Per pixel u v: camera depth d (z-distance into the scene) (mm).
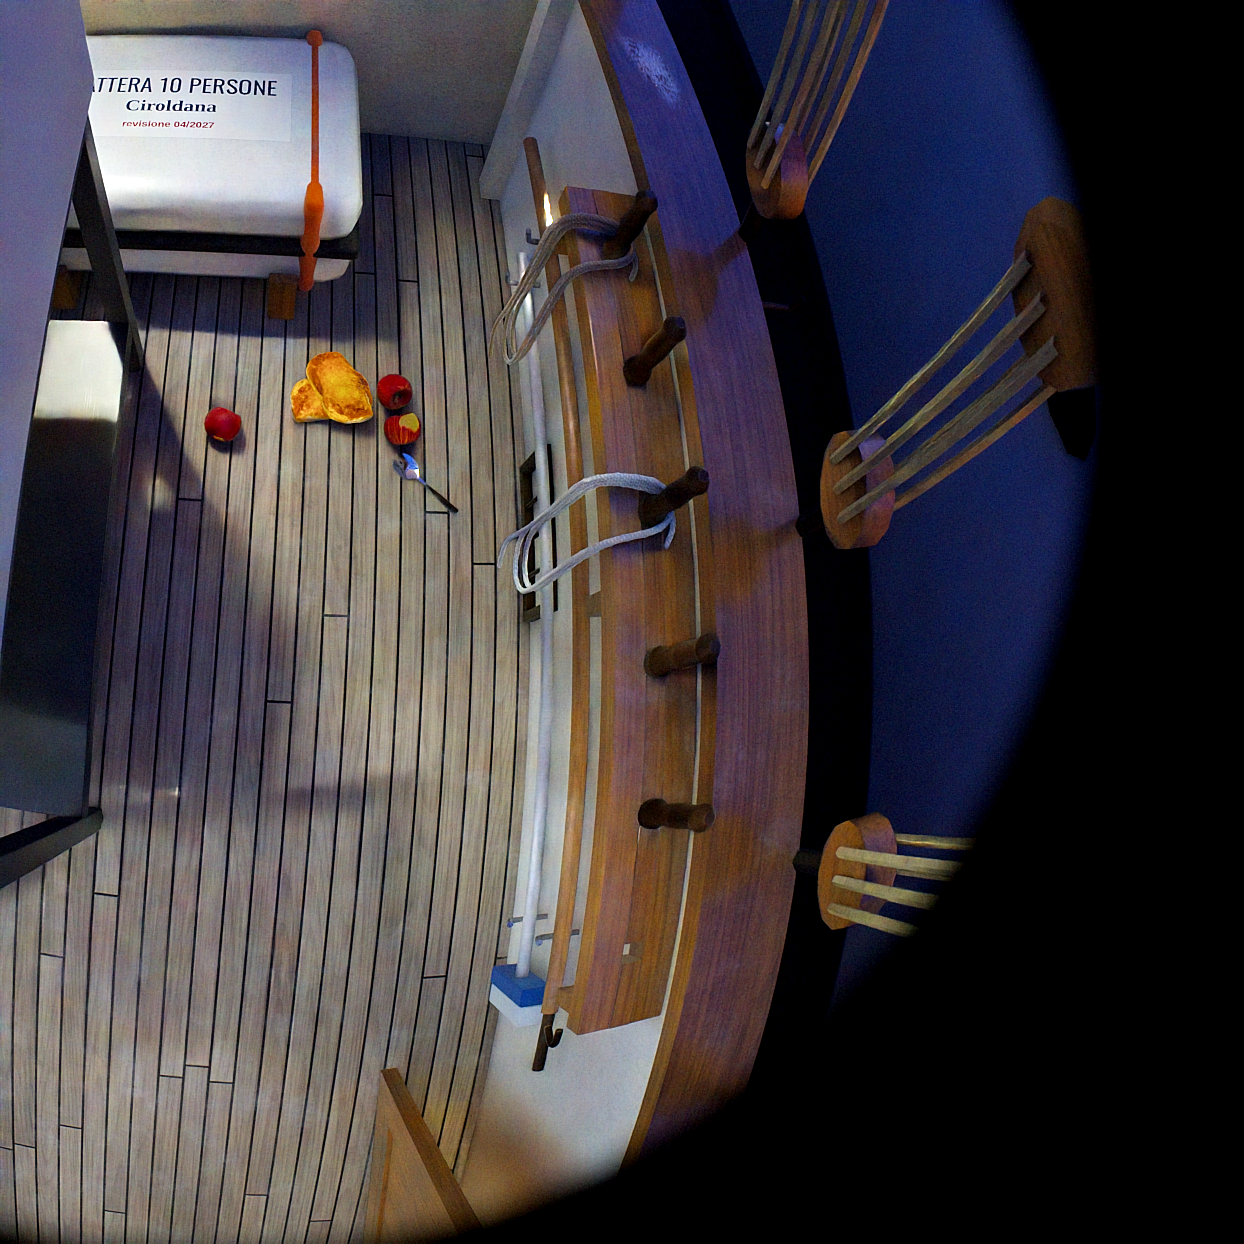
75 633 1377
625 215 1044
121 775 1482
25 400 861
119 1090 1166
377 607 1612
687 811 693
